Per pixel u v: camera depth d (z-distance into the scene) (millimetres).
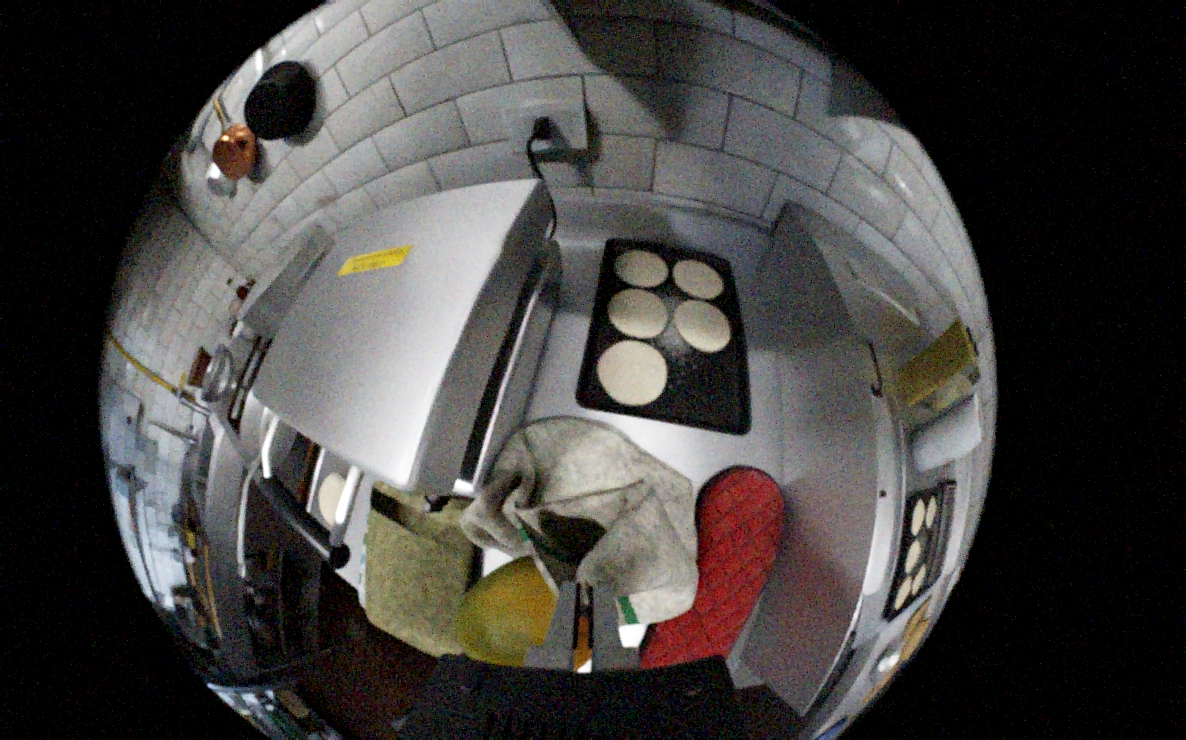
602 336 361
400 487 134
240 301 615
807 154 144
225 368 504
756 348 319
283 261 296
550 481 254
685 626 190
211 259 489
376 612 237
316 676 722
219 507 435
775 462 259
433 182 387
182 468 425
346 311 200
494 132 284
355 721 552
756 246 320
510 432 279
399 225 247
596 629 78
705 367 321
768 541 205
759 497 227
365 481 336
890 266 159
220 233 401
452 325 166
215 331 657
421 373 155
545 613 156
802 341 243
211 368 514
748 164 219
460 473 228
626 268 388
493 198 228
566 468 247
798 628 114
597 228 410
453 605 238
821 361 202
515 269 215
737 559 208
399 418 146
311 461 359
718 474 271
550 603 163
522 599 167
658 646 188
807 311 228
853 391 146
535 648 68
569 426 278
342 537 151
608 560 120
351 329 188
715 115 174
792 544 189
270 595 657
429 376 154
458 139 298
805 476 204
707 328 329
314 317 214
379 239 244
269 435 196
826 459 175
